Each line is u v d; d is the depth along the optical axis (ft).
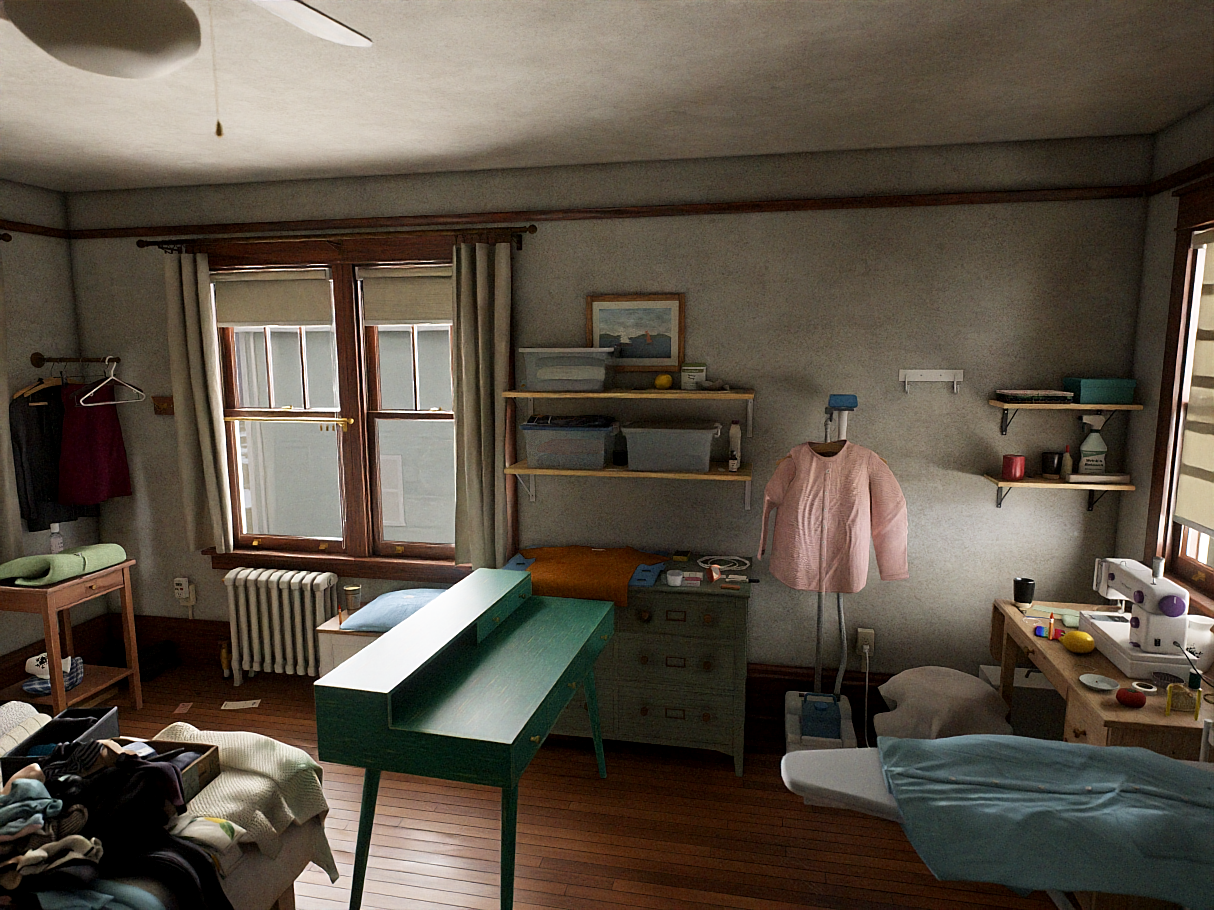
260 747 7.210
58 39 3.303
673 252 11.454
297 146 10.419
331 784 10.378
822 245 11.012
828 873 8.585
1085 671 7.970
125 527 14.197
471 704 7.271
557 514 12.428
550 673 7.948
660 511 12.069
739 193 11.141
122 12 3.250
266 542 13.739
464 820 9.577
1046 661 8.364
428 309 12.412
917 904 8.104
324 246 12.509
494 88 8.105
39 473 12.771
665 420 11.844
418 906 8.113
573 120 9.276
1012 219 10.466
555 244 11.799
